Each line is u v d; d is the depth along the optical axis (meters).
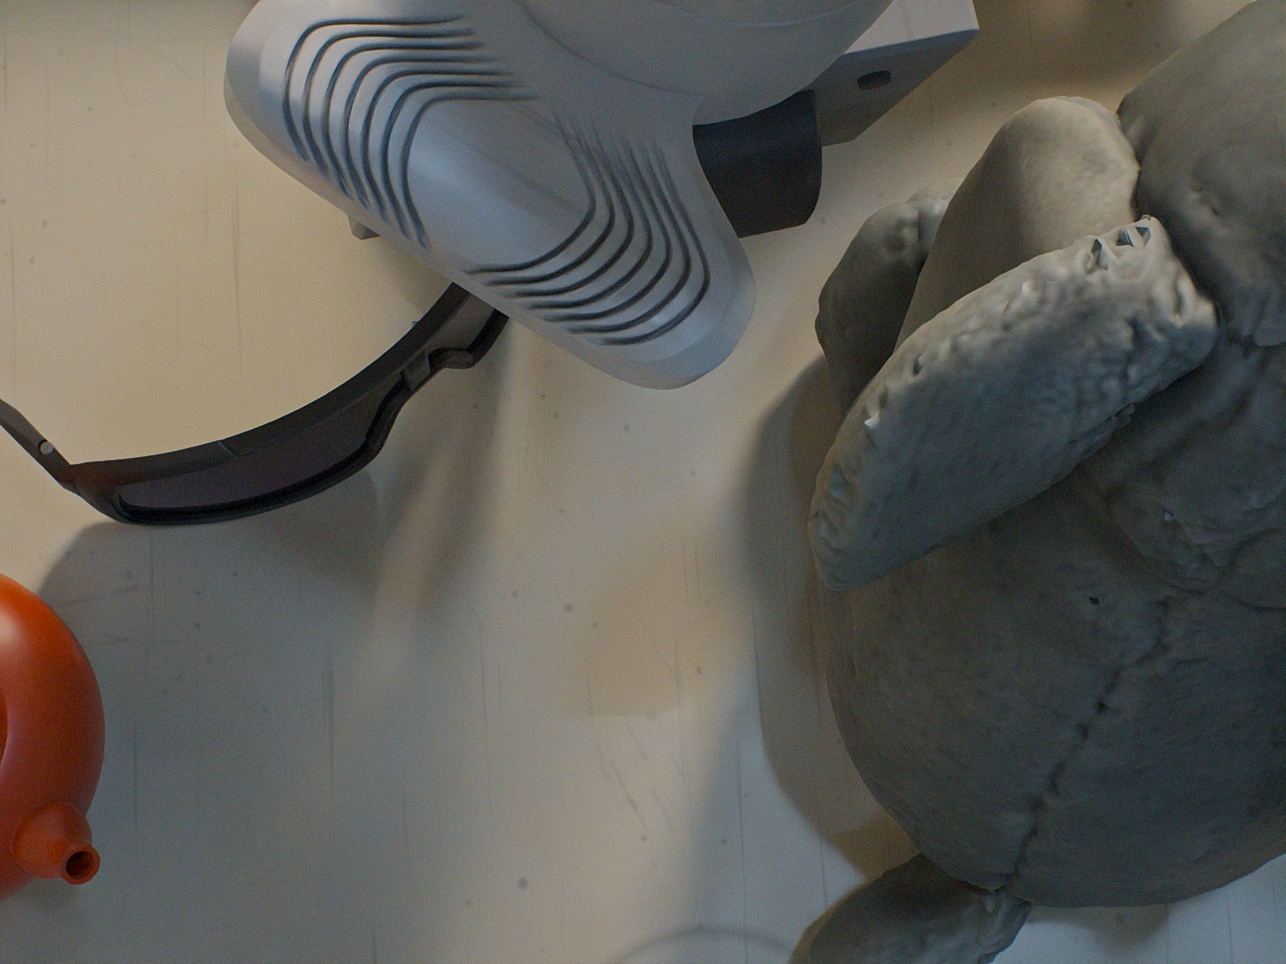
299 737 0.597
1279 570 0.441
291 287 0.618
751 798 0.597
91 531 0.605
